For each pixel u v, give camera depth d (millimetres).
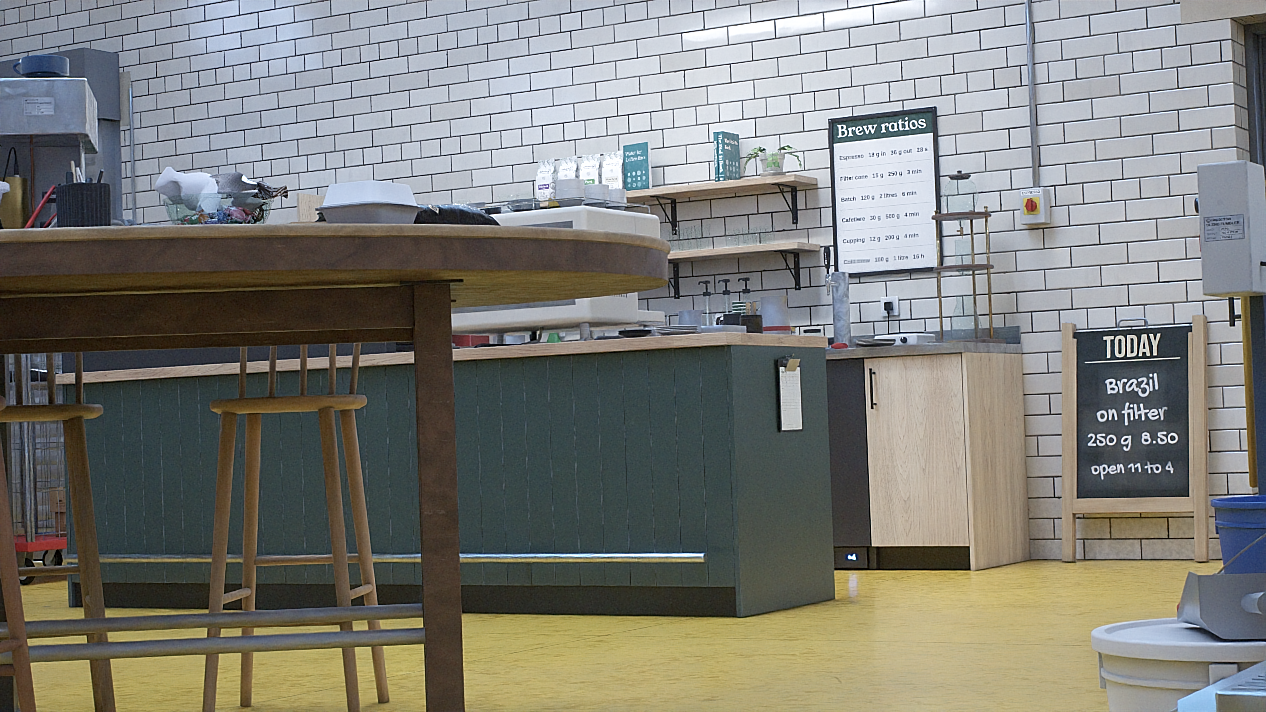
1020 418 9099
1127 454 8791
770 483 7098
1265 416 4293
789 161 9733
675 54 10047
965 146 9293
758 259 9810
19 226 4180
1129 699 2497
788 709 4641
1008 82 9195
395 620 7279
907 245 9418
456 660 4058
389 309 4093
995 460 8829
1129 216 8915
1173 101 8824
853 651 5762
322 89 11136
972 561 8588
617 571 7125
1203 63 8761
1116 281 8941
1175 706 2438
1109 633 2601
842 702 4724
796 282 9688
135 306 4044
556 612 7267
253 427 5002
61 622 4592
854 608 7084
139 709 5068
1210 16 8745
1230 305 4425
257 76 11364
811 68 9680
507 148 10533
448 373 4077
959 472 8620
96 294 4106
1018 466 9051
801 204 9699
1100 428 8865
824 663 5501
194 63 11595
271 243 3727
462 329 7554
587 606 7203
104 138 11822
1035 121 9113
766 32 9800
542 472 7283
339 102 11077
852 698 4786
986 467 8741
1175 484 8670
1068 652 5546
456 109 10694
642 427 7081
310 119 11175
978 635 6061
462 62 10678
